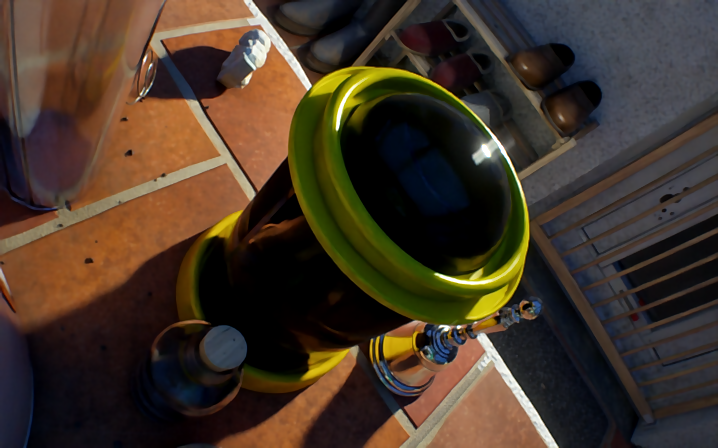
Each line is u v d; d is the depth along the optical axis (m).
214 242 0.272
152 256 0.259
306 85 0.387
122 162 0.271
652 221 1.323
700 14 0.910
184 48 0.332
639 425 1.493
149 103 0.298
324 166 0.149
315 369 0.263
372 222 0.142
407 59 1.488
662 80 1.034
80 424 0.201
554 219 1.524
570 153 1.268
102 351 0.223
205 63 0.337
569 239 1.514
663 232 1.207
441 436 0.312
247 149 0.326
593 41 1.106
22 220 0.224
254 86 0.354
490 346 0.376
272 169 0.331
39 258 0.222
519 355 1.307
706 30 0.916
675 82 1.014
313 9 1.340
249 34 0.333
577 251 1.511
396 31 1.193
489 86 1.346
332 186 0.146
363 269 0.149
